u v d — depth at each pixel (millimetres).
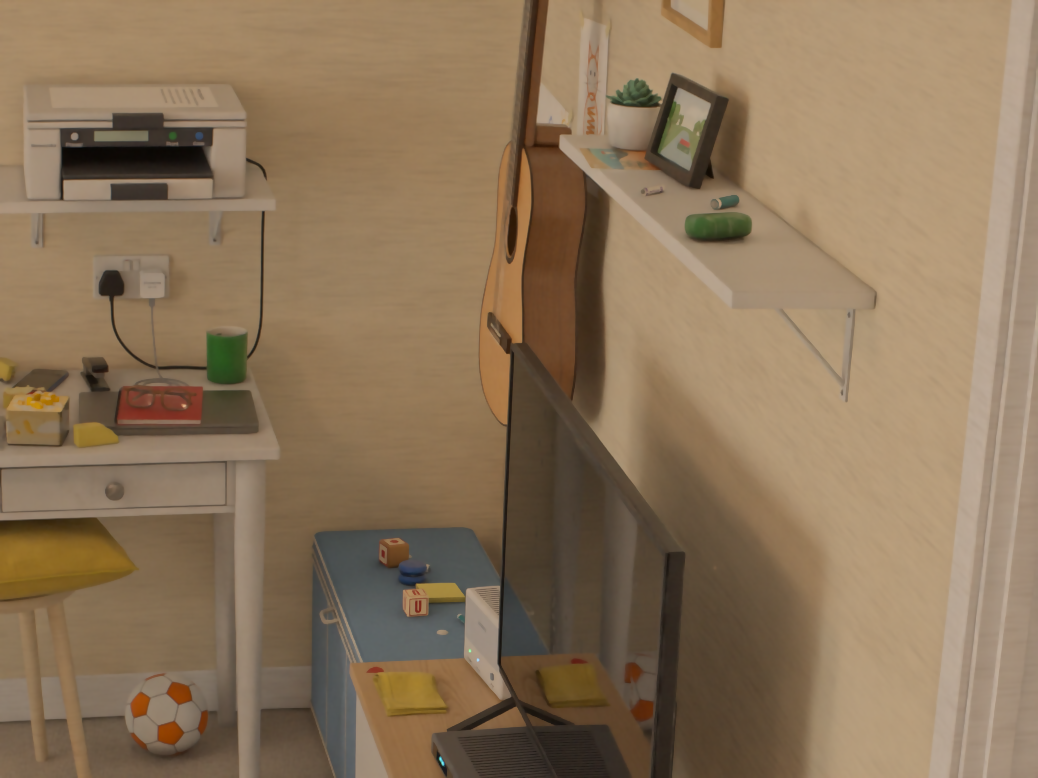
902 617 3046
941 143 2854
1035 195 2640
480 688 4300
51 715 5113
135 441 4472
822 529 3312
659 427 4055
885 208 3036
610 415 4356
